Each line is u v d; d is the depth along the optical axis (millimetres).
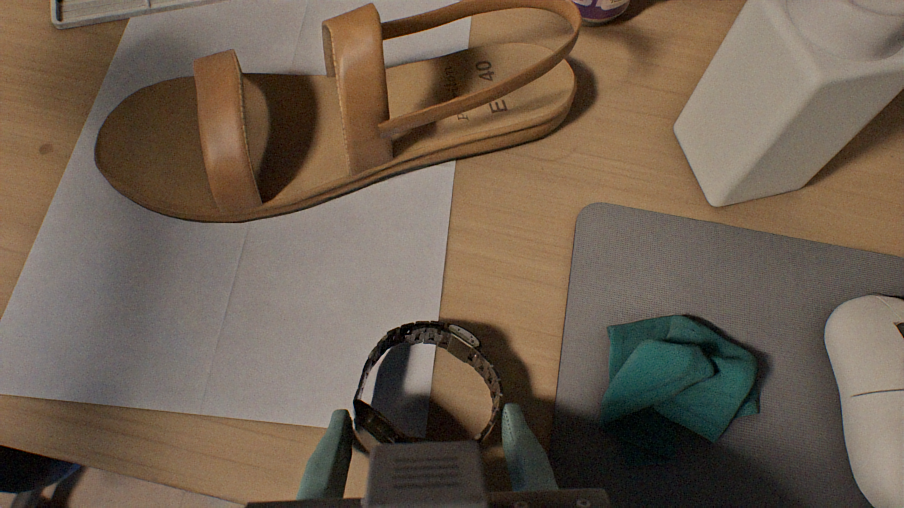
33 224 334
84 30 392
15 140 355
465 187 356
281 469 287
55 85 373
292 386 303
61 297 316
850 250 346
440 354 314
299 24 402
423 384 306
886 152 381
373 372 307
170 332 311
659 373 285
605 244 340
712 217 355
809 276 338
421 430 297
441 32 404
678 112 386
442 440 296
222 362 306
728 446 297
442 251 337
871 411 280
